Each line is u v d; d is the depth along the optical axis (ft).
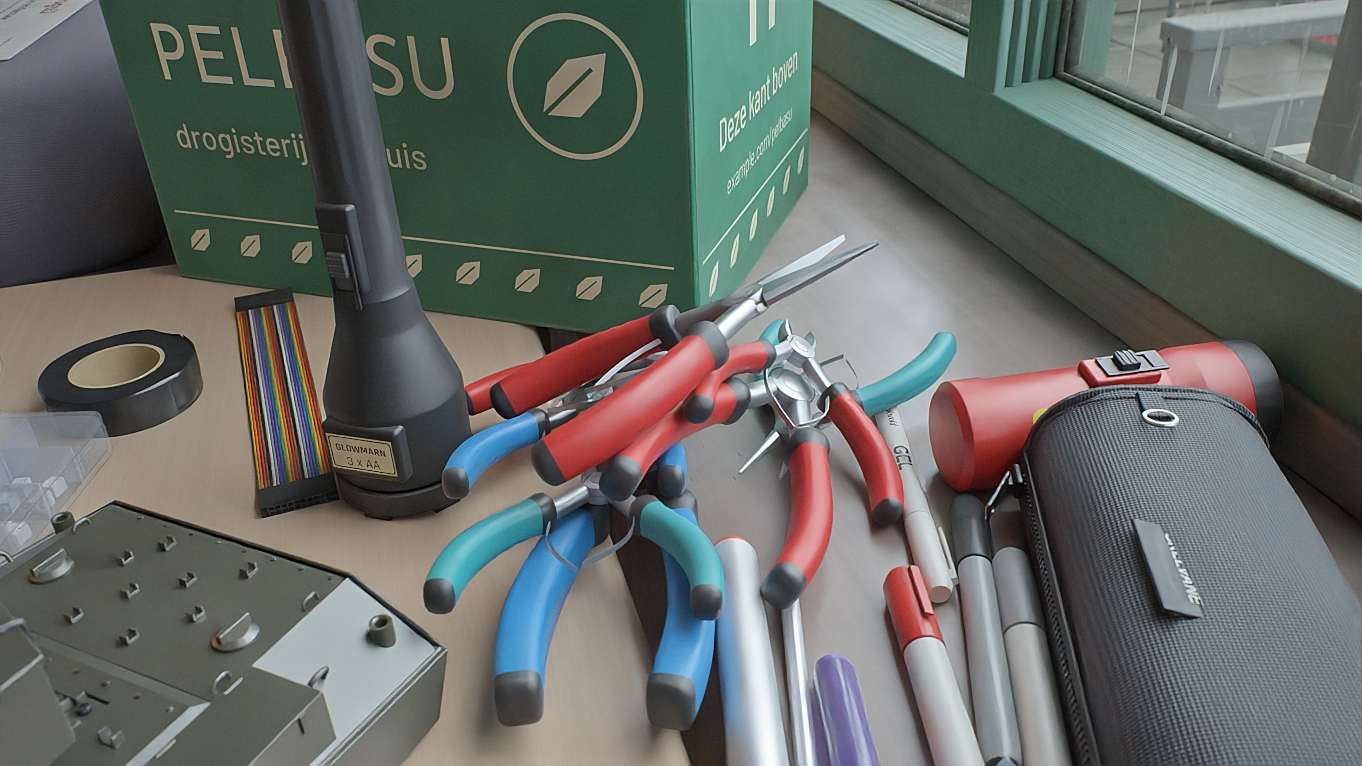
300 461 1.549
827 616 1.255
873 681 1.168
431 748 1.112
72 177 2.193
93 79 2.212
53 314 2.001
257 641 1.054
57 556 1.161
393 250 1.316
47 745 0.792
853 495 1.448
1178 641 0.961
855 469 1.498
